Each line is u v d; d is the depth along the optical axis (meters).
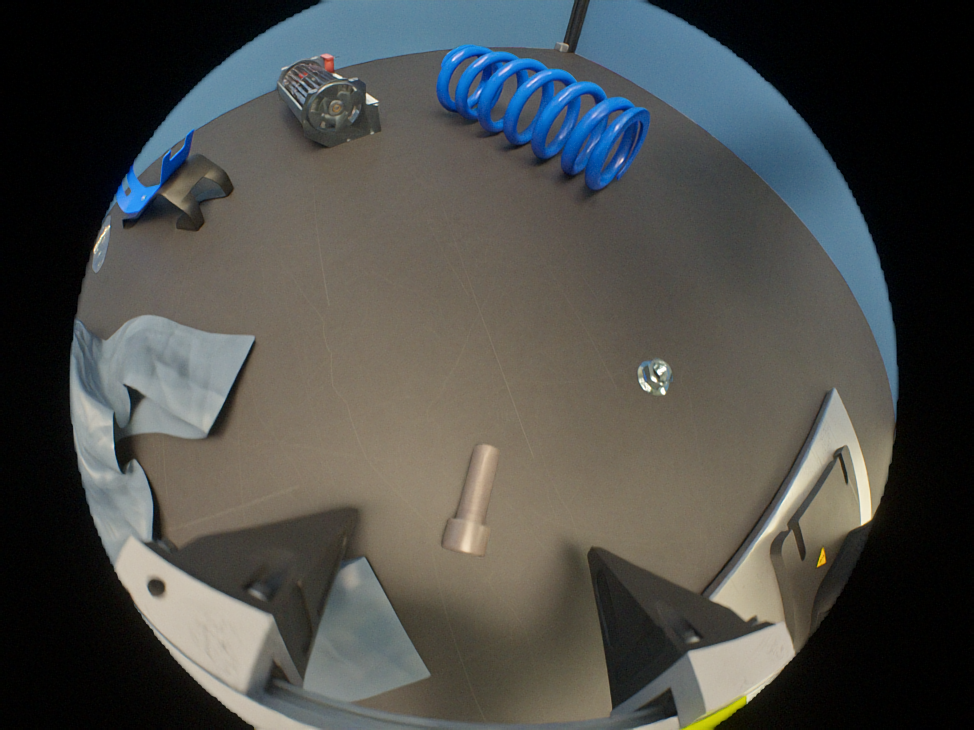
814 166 0.251
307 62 0.243
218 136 0.257
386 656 0.115
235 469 0.140
